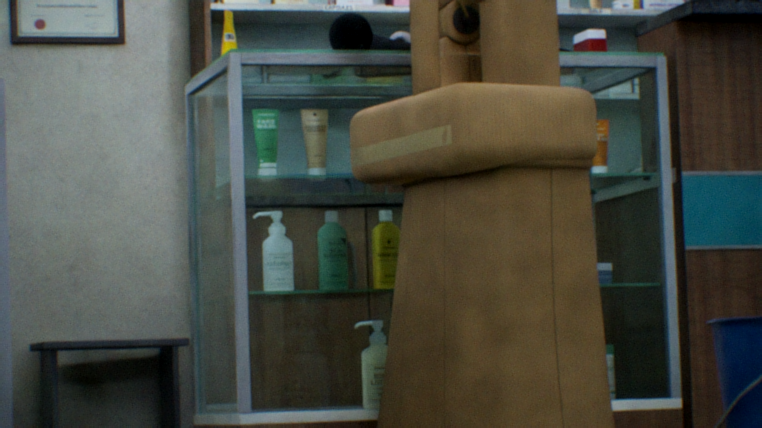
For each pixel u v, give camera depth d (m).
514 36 4.022
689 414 4.551
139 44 6.389
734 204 4.599
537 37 4.044
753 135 4.629
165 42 6.410
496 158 3.921
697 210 4.576
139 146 6.363
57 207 6.285
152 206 6.358
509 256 3.933
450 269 4.038
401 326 4.194
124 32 6.364
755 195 4.614
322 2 6.526
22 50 6.297
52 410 6.025
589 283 4.002
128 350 6.304
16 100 6.280
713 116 4.608
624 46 6.770
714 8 4.531
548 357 3.949
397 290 4.247
